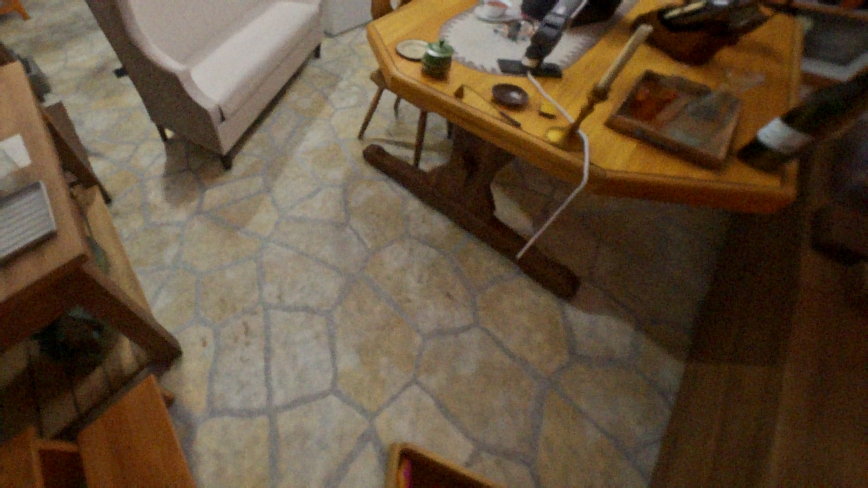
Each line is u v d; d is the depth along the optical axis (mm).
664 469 876
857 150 1159
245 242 1497
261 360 1168
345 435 1018
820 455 646
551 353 1149
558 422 1020
